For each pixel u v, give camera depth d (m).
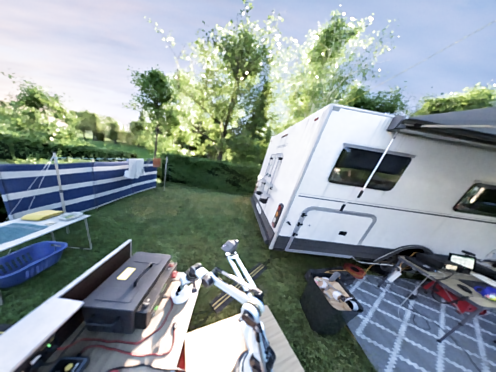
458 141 1.378
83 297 0.609
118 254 0.764
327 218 1.697
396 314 1.533
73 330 0.600
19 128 7.608
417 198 1.640
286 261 2.115
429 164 1.504
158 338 0.625
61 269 1.458
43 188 1.898
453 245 1.894
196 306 1.305
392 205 1.665
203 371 0.578
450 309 1.707
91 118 39.726
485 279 1.504
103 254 1.727
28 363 0.422
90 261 1.603
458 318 1.603
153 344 0.603
